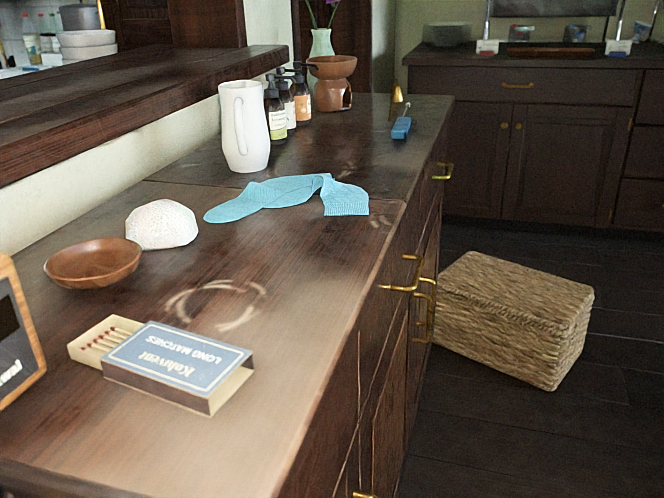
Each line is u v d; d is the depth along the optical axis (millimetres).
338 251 653
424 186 1076
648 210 2386
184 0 1215
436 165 1263
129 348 462
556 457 1430
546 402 1610
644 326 1927
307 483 469
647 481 1355
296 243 676
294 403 426
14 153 568
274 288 581
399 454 1157
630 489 1336
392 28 2875
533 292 1705
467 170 2540
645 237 2499
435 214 1444
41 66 3210
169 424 410
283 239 687
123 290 587
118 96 770
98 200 845
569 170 2410
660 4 2571
